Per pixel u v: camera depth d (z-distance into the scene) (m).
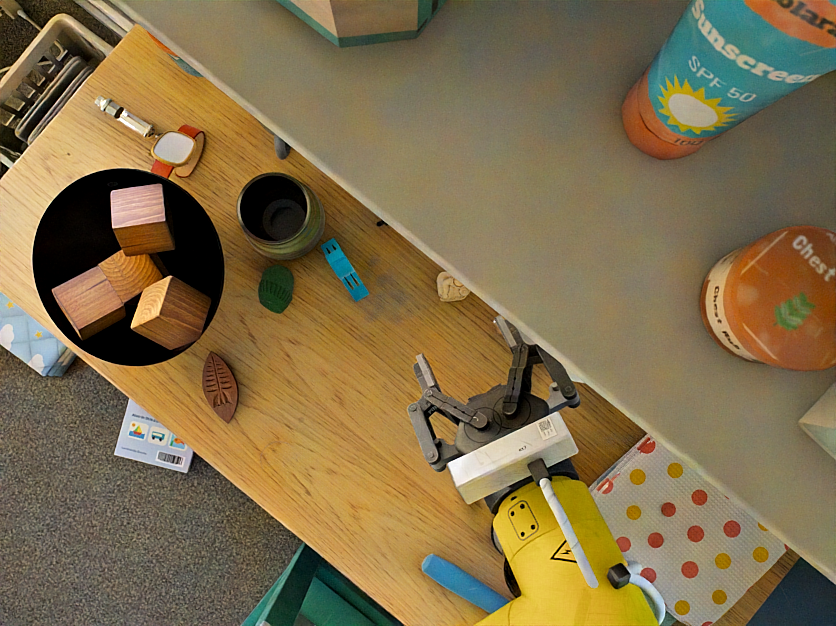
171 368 0.887
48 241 0.838
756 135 0.353
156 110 0.901
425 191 0.352
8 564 1.647
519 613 0.592
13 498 1.654
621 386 0.347
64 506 1.653
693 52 0.269
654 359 0.348
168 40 0.356
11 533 1.650
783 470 0.346
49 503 1.653
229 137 0.899
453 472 0.599
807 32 0.236
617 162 0.352
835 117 0.353
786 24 0.237
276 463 0.882
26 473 1.656
